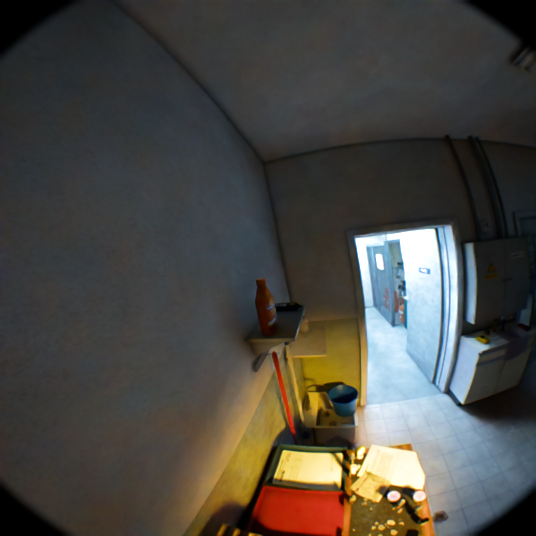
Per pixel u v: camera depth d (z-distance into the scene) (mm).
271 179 1595
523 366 775
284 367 1159
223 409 470
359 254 4745
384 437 1088
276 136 1186
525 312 1852
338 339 1605
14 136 85
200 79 562
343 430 1131
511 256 927
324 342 1287
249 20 266
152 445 224
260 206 1265
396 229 1350
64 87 119
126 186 310
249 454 504
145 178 358
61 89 116
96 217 249
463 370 1129
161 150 406
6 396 66
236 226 823
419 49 305
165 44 307
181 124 485
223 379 516
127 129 292
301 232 1585
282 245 1643
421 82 533
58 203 182
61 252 190
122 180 299
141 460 185
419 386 1588
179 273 442
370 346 2828
